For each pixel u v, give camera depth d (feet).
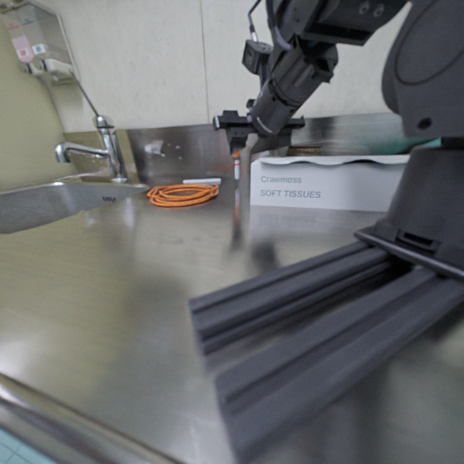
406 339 0.279
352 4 0.445
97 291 0.426
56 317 0.364
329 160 0.845
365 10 0.454
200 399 0.241
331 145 1.344
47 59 1.486
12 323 0.354
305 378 0.200
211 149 1.603
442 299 0.291
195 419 0.224
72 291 0.428
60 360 0.290
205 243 0.614
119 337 0.322
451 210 0.324
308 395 0.187
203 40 1.324
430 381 0.251
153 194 1.186
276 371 0.215
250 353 0.291
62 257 0.562
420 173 0.353
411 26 0.300
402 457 0.192
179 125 1.592
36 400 0.236
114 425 0.221
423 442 0.201
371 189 0.801
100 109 1.779
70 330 0.337
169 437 0.210
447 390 0.242
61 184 1.784
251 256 0.537
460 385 0.246
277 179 0.880
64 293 0.423
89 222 0.815
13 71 1.599
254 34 0.875
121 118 1.761
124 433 0.211
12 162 1.656
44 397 0.242
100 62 1.582
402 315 0.267
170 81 1.496
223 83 1.400
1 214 1.471
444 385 0.247
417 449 0.197
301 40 0.599
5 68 1.554
